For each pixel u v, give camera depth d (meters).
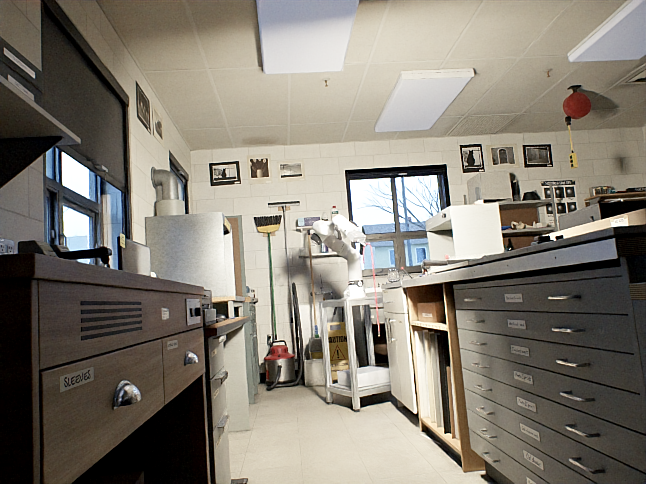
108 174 2.863
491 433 1.926
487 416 1.954
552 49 3.775
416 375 2.916
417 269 5.695
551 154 5.788
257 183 5.472
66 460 0.632
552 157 5.787
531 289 1.533
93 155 2.651
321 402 3.945
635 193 5.552
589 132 5.862
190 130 4.859
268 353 5.080
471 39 3.525
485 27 3.378
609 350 1.192
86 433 0.698
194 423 1.646
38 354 0.584
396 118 4.762
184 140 5.114
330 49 3.351
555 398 1.438
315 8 2.868
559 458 1.439
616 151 5.860
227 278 3.989
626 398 1.131
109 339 0.819
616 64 4.132
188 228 3.439
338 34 3.169
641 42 3.610
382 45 3.509
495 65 3.970
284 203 5.417
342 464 2.425
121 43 3.178
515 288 1.639
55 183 2.518
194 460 1.632
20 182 1.811
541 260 1.363
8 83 1.273
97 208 3.073
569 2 3.156
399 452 2.539
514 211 5.659
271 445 2.851
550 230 5.353
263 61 3.454
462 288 2.131
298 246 5.425
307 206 5.487
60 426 0.622
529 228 5.305
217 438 1.834
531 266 1.420
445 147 5.698
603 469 1.234
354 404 3.516
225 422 1.914
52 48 2.239
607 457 1.216
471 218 3.172
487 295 1.871
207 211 5.393
